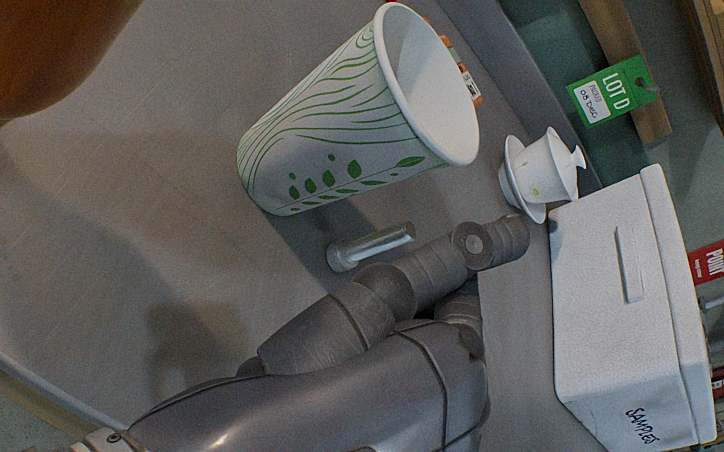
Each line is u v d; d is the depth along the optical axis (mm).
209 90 252
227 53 271
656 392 475
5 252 143
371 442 115
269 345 128
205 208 229
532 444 440
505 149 541
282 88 302
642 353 466
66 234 167
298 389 115
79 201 175
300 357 122
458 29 636
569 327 557
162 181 213
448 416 128
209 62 257
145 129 212
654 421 543
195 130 237
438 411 125
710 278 981
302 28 341
